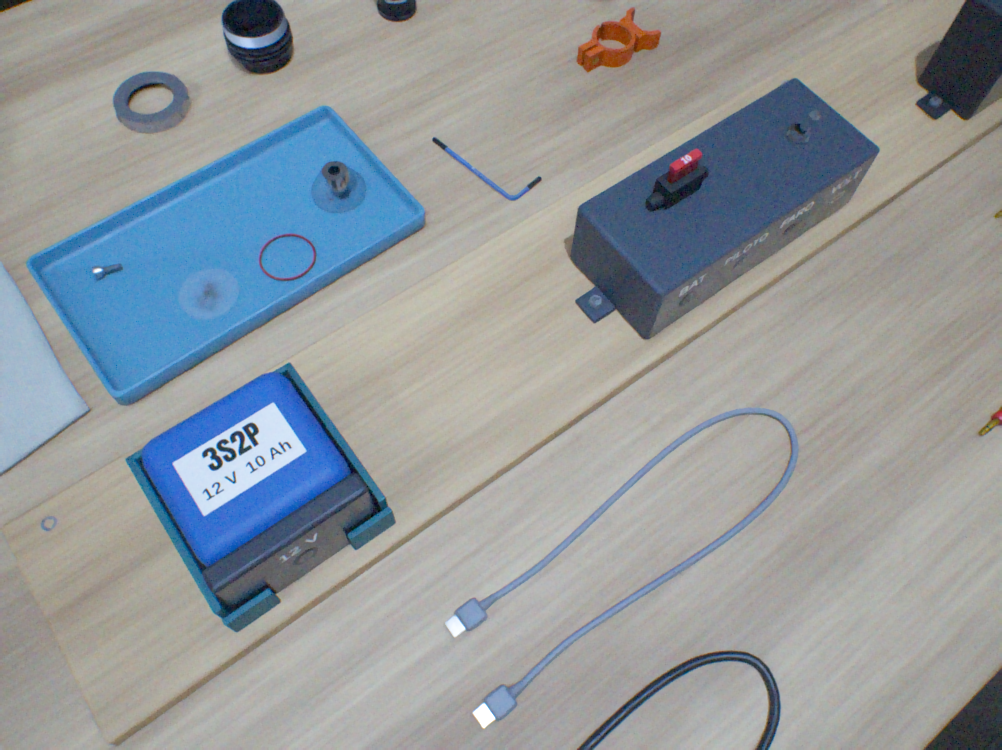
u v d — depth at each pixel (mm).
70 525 404
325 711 382
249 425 381
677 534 430
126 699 369
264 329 473
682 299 450
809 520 437
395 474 424
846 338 490
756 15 616
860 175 490
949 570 428
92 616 385
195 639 382
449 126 550
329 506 364
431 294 475
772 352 483
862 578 424
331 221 506
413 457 429
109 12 583
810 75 573
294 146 532
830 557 428
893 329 495
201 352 453
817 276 509
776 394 470
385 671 391
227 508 362
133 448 436
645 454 449
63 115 537
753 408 462
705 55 594
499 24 597
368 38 584
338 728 379
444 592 410
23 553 396
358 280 491
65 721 375
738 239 443
